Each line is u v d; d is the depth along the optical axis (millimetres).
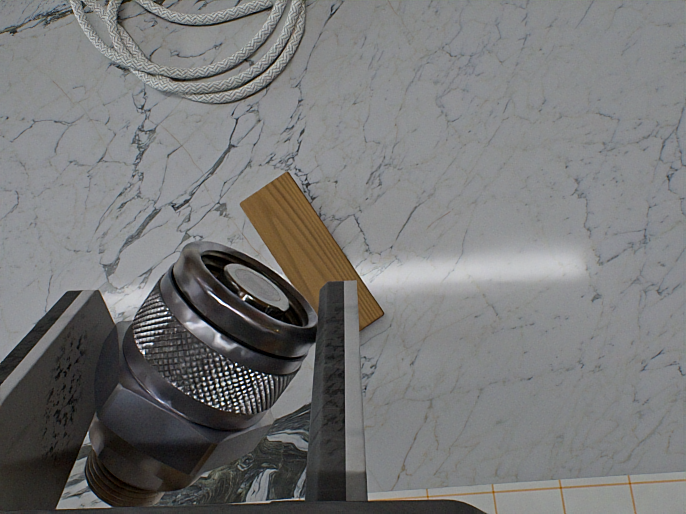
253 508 54
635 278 360
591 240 366
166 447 101
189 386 99
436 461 354
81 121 415
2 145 418
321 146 394
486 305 366
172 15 412
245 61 410
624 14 387
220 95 398
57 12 431
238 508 54
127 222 399
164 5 423
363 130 393
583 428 349
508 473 349
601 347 355
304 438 364
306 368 371
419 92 393
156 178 402
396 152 388
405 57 398
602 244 365
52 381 97
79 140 413
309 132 396
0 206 410
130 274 393
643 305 357
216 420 103
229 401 102
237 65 410
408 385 363
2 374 90
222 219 393
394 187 384
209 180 398
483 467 351
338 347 92
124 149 408
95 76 419
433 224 378
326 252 346
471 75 391
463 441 354
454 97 390
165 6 423
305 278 345
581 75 384
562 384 354
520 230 371
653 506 340
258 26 413
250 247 388
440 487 352
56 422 98
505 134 382
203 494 365
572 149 376
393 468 356
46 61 425
